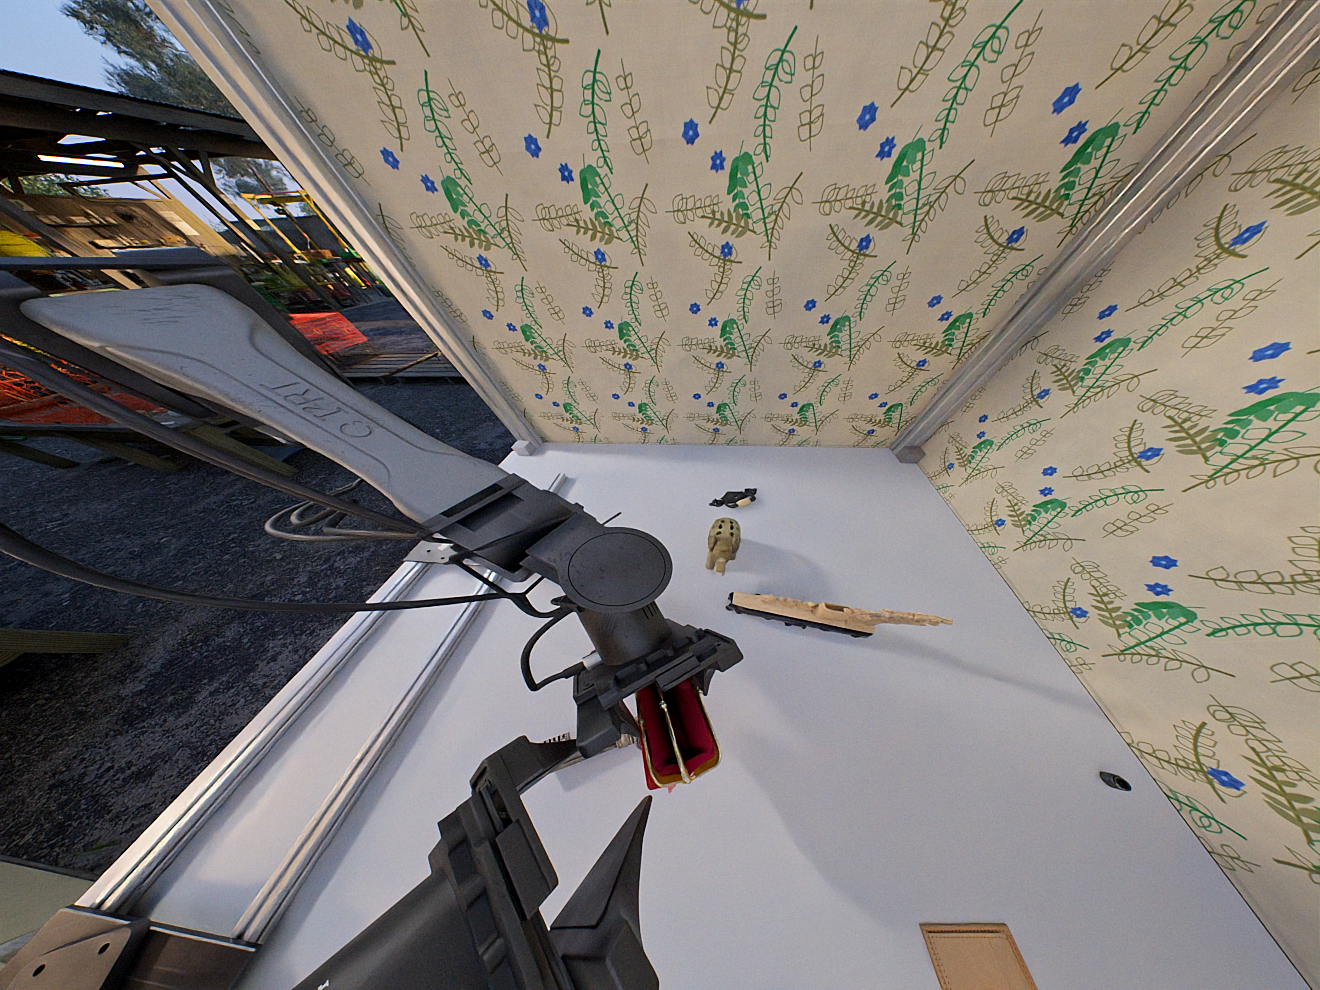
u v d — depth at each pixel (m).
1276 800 0.219
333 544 1.430
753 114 0.285
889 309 0.428
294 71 0.283
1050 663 0.352
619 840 0.160
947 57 0.251
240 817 0.285
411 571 0.467
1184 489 0.273
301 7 0.254
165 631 1.137
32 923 0.581
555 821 0.275
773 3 0.236
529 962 0.084
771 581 0.447
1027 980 0.207
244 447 1.676
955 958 0.213
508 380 0.598
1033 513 0.400
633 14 0.245
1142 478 0.300
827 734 0.312
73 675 1.031
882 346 0.477
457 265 0.420
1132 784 0.276
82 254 3.848
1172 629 0.274
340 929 0.236
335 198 0.342
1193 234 0.278
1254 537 0.236
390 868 0.258
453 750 0.316
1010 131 0.282
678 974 0.216
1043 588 0.382
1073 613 0.349
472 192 0.350
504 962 0.089
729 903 0.238
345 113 0.304
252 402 0.138
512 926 0.088
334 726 0.336
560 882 0.249
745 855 0.255
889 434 0.650
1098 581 0.328
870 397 0.567
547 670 0.369
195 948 0.219
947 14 0.235
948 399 0.522
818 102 0.276
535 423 0.708
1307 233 0.223
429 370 2.928
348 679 0.372
